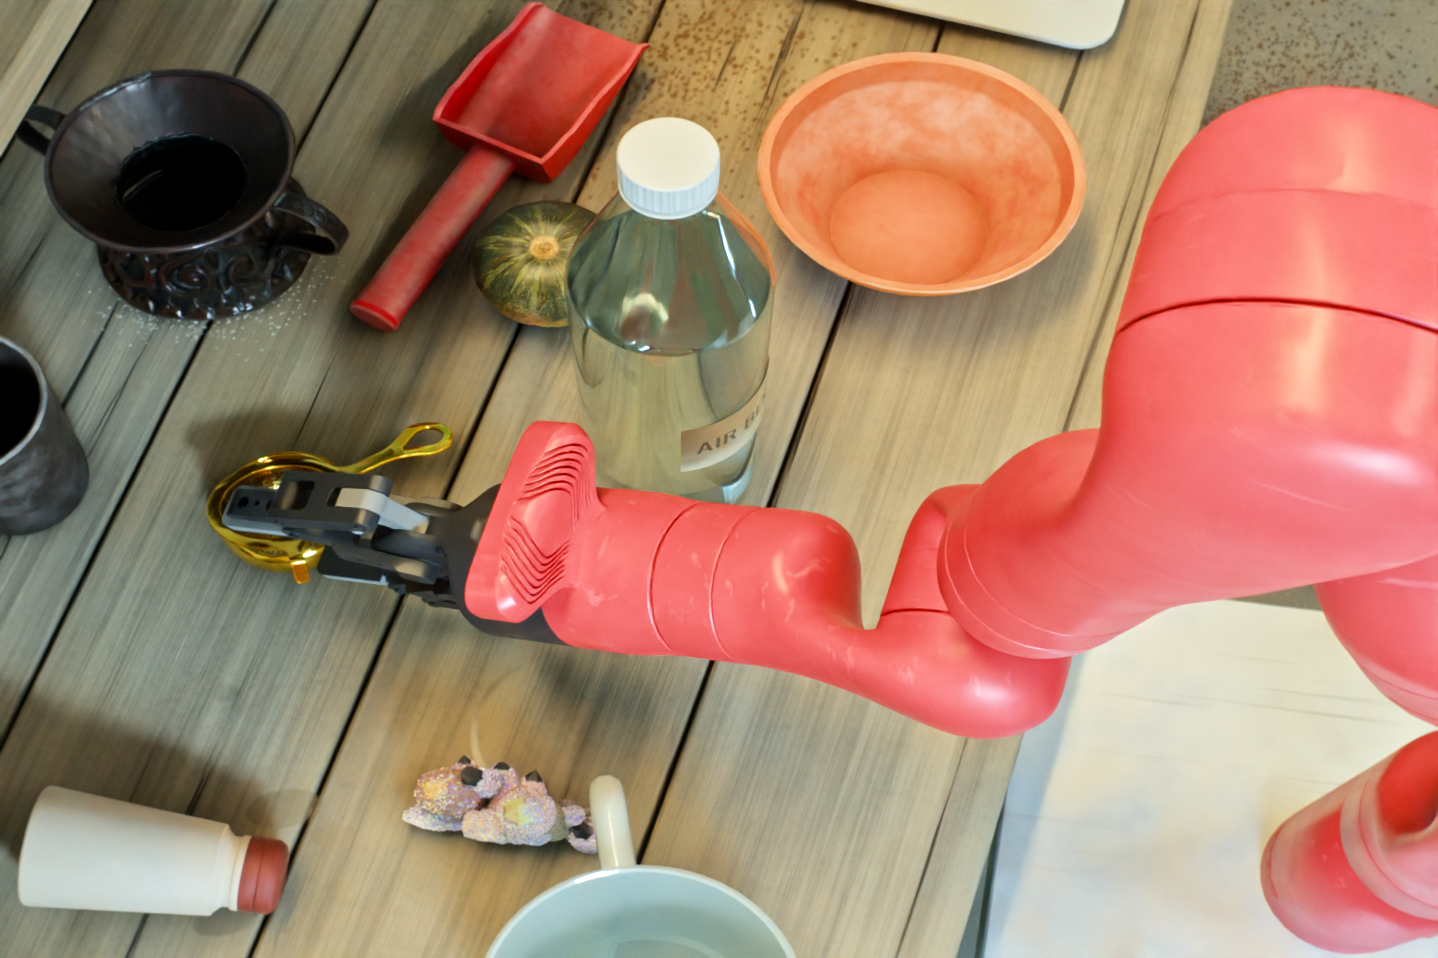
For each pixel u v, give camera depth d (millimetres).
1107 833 1073
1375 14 2072
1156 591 538
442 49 1133
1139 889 1061
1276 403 413
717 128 1115
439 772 925
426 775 925
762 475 1031
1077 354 1061
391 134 1109
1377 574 579
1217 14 1152
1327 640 1119
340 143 1106
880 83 1061
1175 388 428
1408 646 589
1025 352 1061
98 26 1137
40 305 1064
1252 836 1073
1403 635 587
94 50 1130
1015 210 1068
